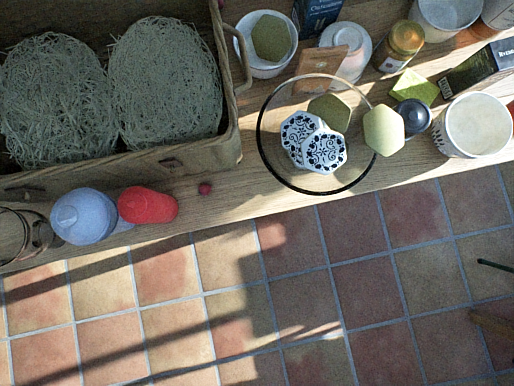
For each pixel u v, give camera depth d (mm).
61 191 535
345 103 547
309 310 1414
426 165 615
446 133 548
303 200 609
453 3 625
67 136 528
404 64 592
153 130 529
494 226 1453
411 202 1467
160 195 507
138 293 1425
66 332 1406
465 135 608
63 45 559
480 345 1395
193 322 1409
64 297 1424
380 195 1471
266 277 1432
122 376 1385
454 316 1408
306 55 482
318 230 1454
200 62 559
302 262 1438
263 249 1445
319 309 1414
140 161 446
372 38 646
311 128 571
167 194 611
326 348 1395
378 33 647
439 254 1439
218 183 613
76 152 535
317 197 609
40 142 517
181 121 543
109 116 547
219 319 1410
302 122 577
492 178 1478
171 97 542
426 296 1418
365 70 638
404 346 1395
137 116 562
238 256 1441
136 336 1404
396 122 512
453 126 611
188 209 607
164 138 540
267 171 615
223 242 1449
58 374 1387
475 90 593
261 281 1430
